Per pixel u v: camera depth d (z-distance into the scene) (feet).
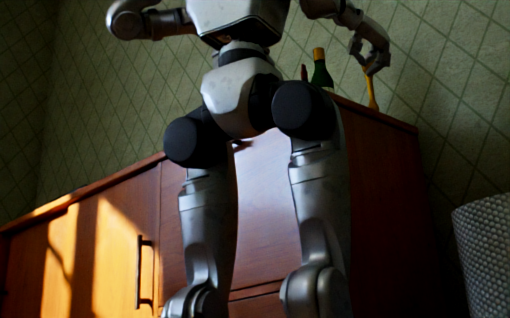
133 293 4.756
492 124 4.730
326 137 3.234
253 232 3.997
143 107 8.302
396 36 5.626
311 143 3.267
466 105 4.931
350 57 5.946
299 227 2.992
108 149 8.630
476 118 4.837
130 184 5.215
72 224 5.701
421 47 5.397
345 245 2.964
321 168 3.010
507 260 3.186
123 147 8.369
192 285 3.102
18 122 9.968
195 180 3.340
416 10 5.551
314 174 3.008
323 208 2.947
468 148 4.812
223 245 3.268
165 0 8.699
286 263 3.728
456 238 3.608
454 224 3.625
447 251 4.692
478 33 5.040
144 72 8.542
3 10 10.448
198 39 7.847
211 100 3.264
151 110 8.143
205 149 3.363
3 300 6.390
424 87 5.257
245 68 3.243
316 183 2.990
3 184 9.428
